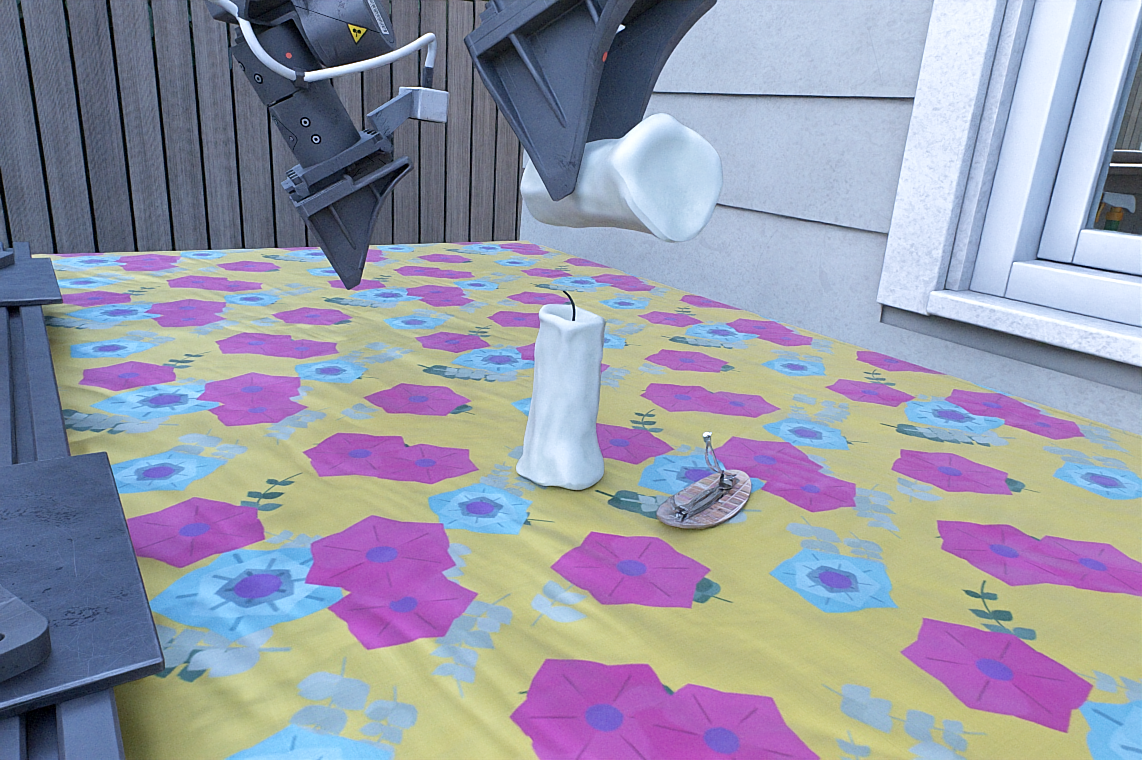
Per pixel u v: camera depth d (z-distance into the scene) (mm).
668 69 1241
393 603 400
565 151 404
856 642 395
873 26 948
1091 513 551
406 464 553
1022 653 396
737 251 1168
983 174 866
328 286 1050
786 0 1048
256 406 637
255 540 448
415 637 376
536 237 1618
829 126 1015
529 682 352
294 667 352
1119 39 805
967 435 677
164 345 769
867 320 998
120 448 549
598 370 519
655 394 725
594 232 1453
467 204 4581
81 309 869
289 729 318
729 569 450
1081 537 516
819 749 326
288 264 1166
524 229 1653
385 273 1151
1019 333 823
